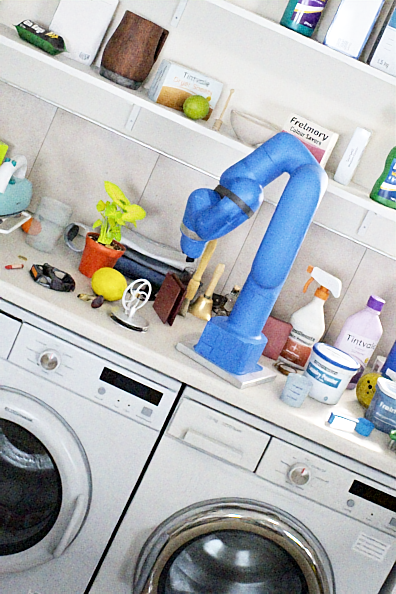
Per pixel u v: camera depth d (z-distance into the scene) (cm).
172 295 266.8
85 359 249.4
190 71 284.2
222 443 247.8
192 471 250.2
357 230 302.6
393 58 279.7
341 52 275.9
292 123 283.0
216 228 247.3
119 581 254.8
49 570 256.2
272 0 298.4
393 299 302.7
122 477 252.0
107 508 253.1
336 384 258.6
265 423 247.3
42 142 307.5
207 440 246.1
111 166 306.3
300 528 247.2
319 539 249.1
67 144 306.8
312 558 245.1
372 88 298.3
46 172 308.2
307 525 249.0
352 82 298.6
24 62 306.6
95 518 253.7
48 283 254.9
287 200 238.1
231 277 306.3
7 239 277.1
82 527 254.3
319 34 298.1
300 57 299.3
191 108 279.5
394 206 282.2
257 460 248.1
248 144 282.7
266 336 274.4
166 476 250.9
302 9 277.8
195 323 277.2
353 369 258.7
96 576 255.5
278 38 299.3
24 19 305.3
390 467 242.0
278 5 298.4
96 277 263.3
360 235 302.7
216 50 301.2
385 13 295.9
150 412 248.8
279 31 274.0
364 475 246.4
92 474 252.6
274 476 248.1
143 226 307.2
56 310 245.6
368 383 269.4
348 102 299.3
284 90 300.6
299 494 248.8
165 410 248.9
